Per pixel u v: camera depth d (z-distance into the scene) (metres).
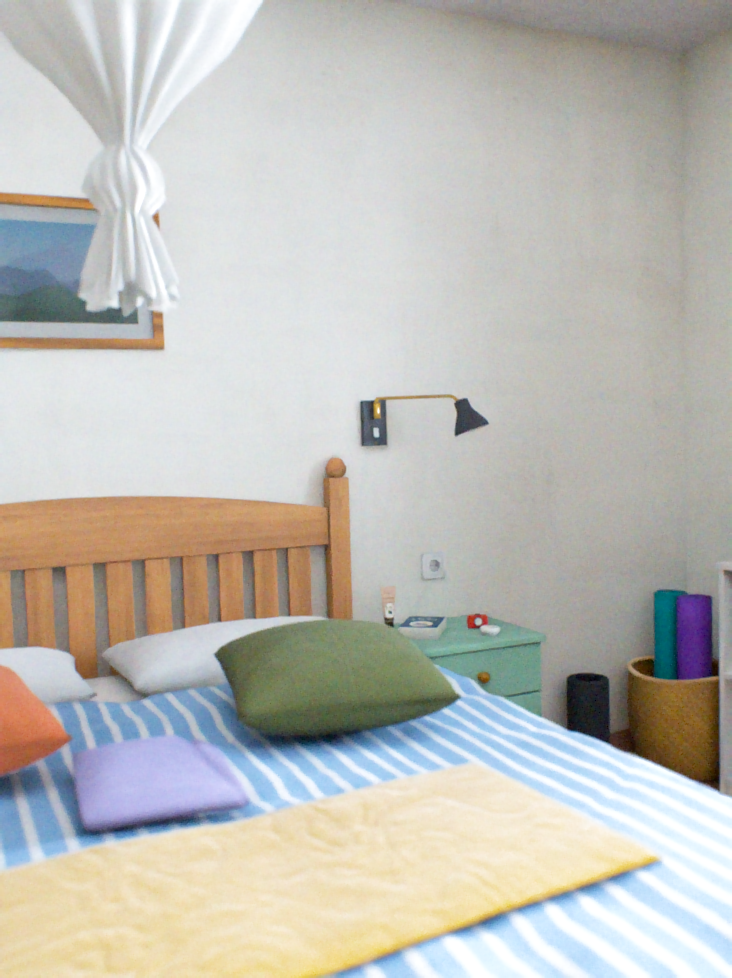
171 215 2.716
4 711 1.608
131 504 2.656
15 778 1.710
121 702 2.128
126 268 1.758
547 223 3.239
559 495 3.311
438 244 3.072
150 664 2.295
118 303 1.874
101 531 2.625
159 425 2.730
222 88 2.760
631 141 3.368
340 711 1.788
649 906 1.192
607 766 1.669
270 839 1.396
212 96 2.749
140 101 1.743
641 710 3.206
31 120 2.552
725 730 3.022
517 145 3.177
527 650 2.827
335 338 2.940
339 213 2.927
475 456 3.165
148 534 2.679
